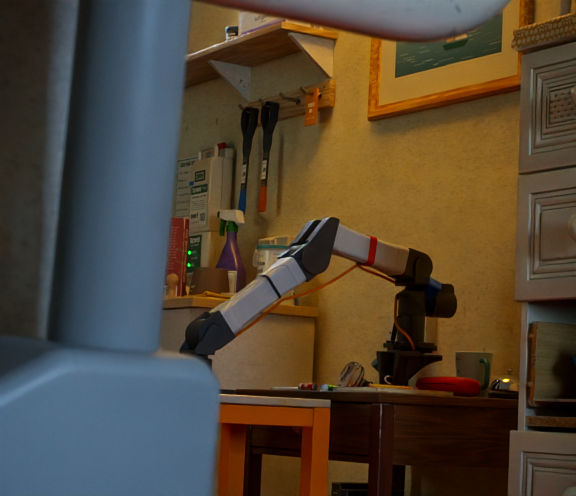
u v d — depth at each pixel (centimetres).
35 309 60.9
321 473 285.1
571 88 239.4
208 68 430.0
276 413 280.7
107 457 50.8
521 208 246.7
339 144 384.4
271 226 408.8
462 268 337.8
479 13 70.5
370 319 366.0
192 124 452.6
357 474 364.5
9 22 61.1
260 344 373.1
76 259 52.8
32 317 60.9
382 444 282.6
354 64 382.0
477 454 295.1
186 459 52.4
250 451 321.7
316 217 390.4
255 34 391.7
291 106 402.4
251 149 421.7
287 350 377.1
